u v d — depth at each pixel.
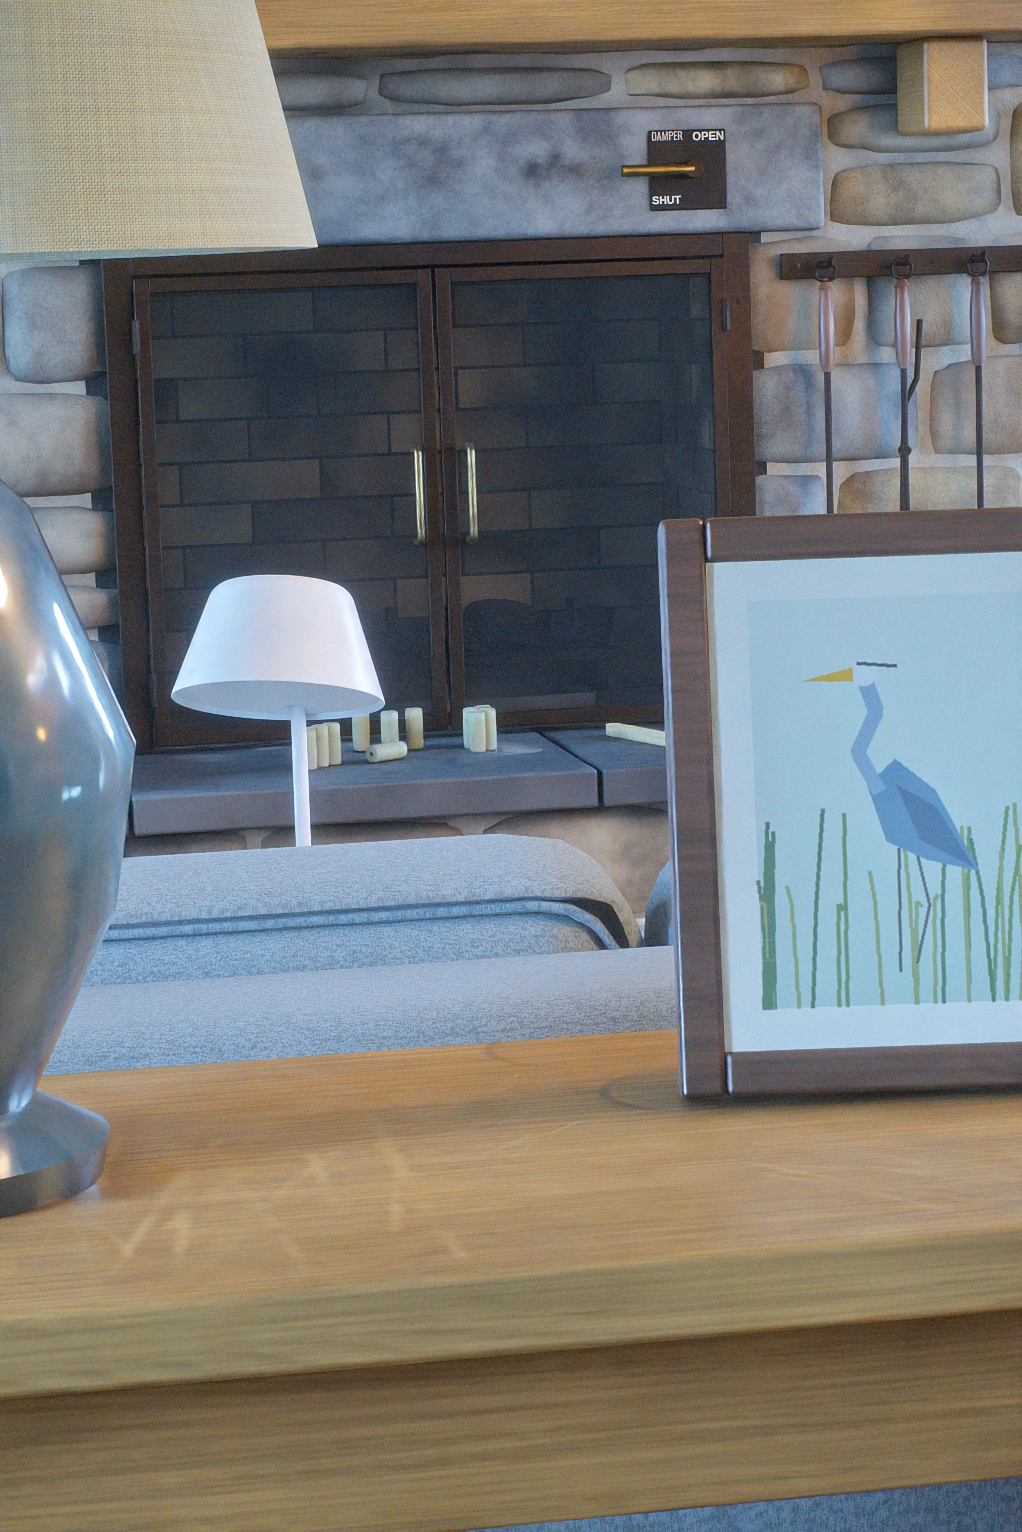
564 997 1.607
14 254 1.458
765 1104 1.416
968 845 1.421
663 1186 1.295
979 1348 1.259
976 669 1.425
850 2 5.229
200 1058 1.565
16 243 1.150
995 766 1.423
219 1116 1.429
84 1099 1.468
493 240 5.400
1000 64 5.512
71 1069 1.554
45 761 1.260
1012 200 5.558
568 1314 1.198
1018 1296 1.226
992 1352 1.260
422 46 5.138
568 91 5.399
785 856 1.420
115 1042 1.564
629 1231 1.236
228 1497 1.217
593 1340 1.201
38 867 1.266
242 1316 1.178
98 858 1.296
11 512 1.290
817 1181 1.294
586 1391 1.235
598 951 1.710
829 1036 1.416
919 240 5.531
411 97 5.355
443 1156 1.351
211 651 3.279
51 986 1.296
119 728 1.310
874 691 1.425
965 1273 1.222
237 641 3.268
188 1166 1.350
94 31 1.175
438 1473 1.229
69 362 5.306
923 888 1.420
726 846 1.421
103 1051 1.560
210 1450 1.214
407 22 5.118
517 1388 1.231
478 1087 1.464
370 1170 1.334
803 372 5.516
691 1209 1.262
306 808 3.420
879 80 5.466
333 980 1.659
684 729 1.420
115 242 1.170
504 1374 1.229
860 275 5.487
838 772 1.423
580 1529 1.608
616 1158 1.338
